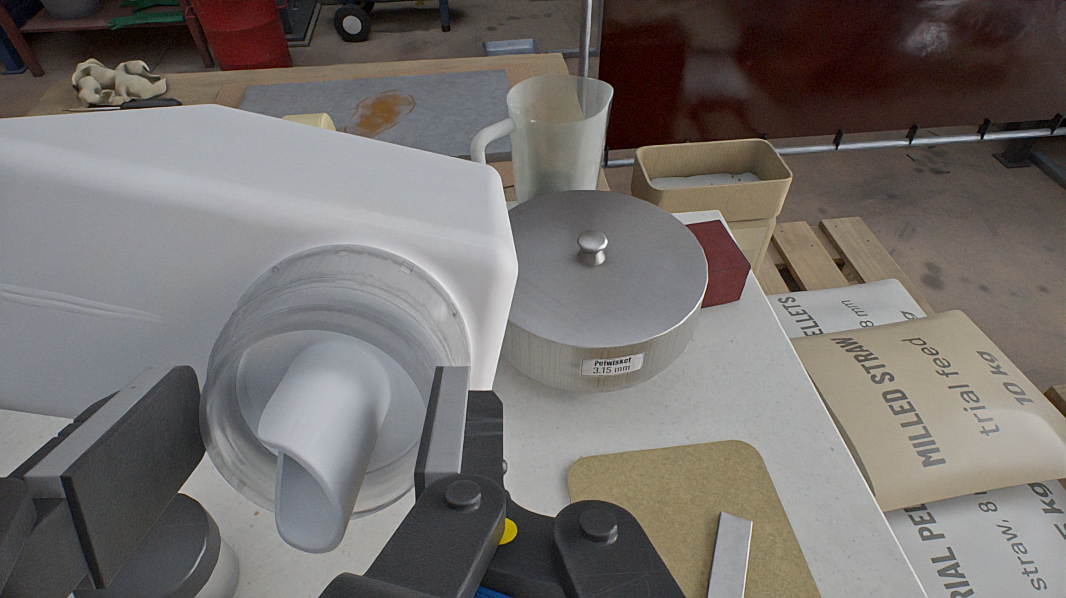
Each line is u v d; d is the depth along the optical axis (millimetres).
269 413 113
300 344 140
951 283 1787
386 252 152
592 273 505
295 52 2870
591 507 84
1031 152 2275
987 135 1814
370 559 445
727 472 489
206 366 161
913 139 1794
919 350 1149
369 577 71
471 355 166
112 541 97
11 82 2658
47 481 88
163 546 377
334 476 101
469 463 100
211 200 148
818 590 426
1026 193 2096
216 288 154
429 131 1046
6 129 150
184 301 155
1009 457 1014
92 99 1122
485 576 80
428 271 156
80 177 143
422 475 91
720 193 1287
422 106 1106
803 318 1341
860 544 453
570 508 83
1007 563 973
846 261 1659
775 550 446
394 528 461
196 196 147
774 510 467
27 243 146
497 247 160
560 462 500
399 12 3208
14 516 78
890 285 1484
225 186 150
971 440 1021
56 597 87
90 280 151
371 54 2855
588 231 512
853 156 2255
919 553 983
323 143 248
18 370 157
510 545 83
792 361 573
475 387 171
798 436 517
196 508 398
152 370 116
